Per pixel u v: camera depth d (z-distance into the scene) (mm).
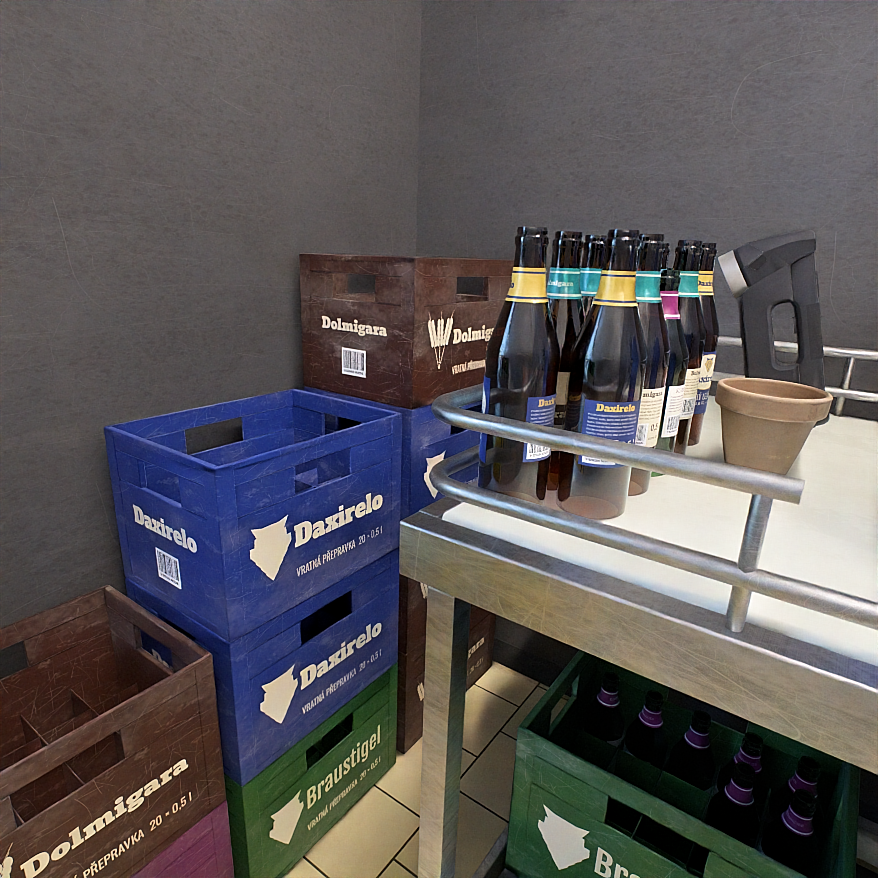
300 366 1327
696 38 1091
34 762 679
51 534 969
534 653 1643
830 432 868
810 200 1047
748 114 1071
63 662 984
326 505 990
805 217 1057
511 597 486
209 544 847
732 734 968
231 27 1037
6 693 921
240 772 957
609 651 443
